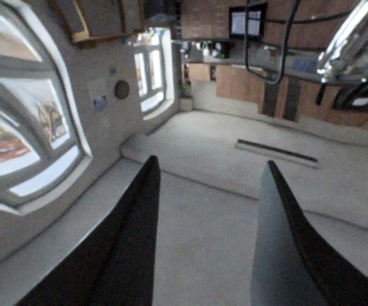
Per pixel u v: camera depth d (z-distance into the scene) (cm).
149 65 291.4
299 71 246.9
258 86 280.0
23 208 132.6
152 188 6.0
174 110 386.3
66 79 140.5
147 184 5.5
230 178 186.9
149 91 315.7
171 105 368.2
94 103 185.0
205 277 114.1
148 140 260.4
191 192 198.2
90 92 173.5
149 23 220.9
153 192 6.1
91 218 162.9
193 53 328.1
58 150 164.5
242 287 102.9
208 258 130.2
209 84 356.8
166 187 206.1
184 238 149.3
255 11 186.8
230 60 304.0
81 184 190.4
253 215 165.2
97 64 168.2
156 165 6.5
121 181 215.4
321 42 174.8
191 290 104.3
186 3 218.1
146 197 5.4
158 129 330.6
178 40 268.7
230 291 101.3
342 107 37.2
